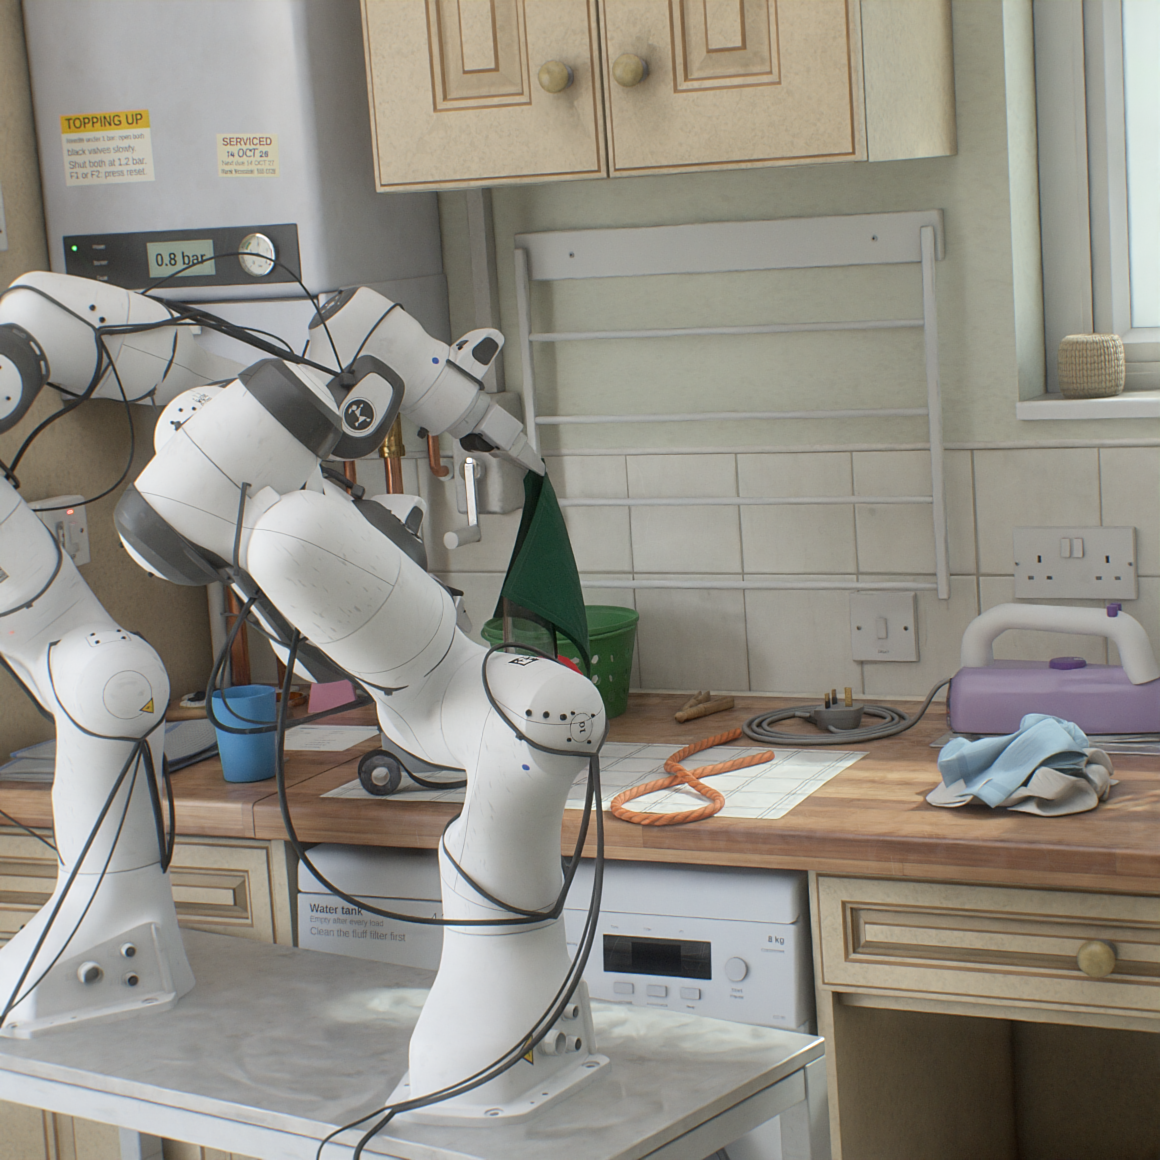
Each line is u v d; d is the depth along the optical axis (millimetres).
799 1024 2668
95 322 2616
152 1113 2462
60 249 3272
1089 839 2517
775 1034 2476
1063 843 2508
